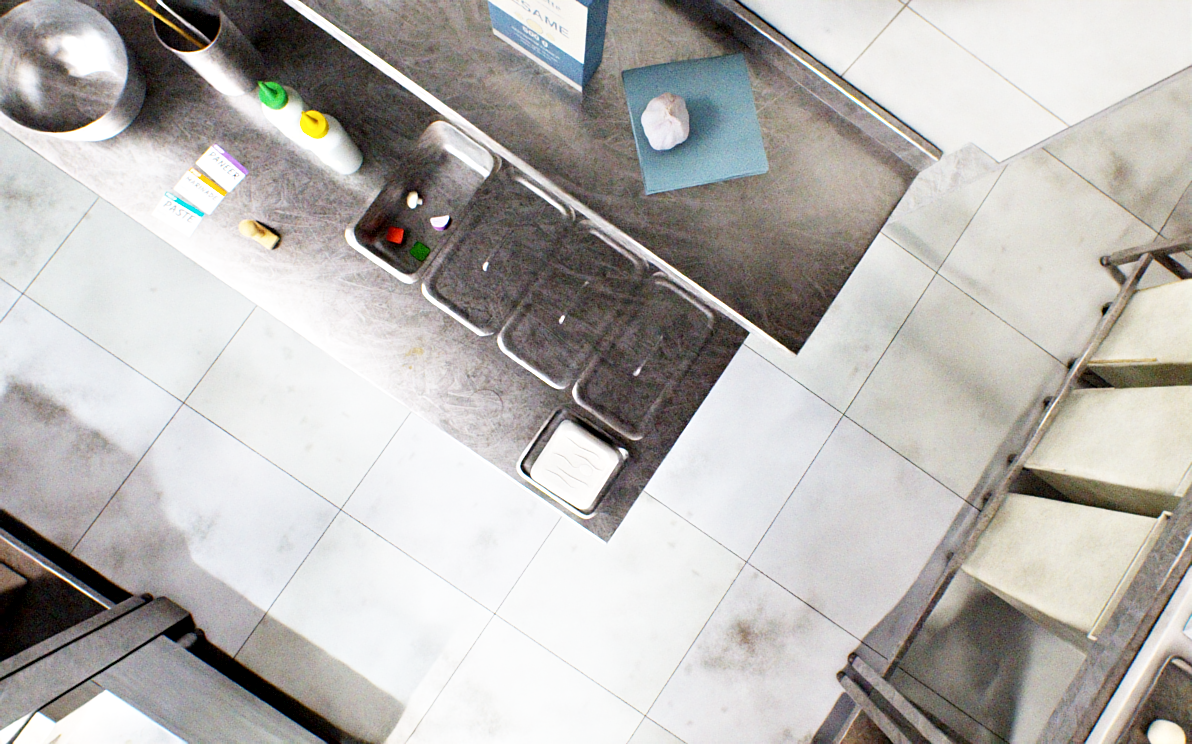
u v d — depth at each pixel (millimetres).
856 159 790
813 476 2215
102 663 1669
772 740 2166
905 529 2230
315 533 2089
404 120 1321
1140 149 2354
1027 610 1948
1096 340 2098
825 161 787
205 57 1153
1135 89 544
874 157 792
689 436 2190
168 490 2063
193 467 2071
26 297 2058
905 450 2242
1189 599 1365
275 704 2058
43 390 2049
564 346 1323
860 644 2201
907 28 634
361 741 2072
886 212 789
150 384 2073
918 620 2016
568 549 2145
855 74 735
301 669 2068
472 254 1318
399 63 755
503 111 761
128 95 1189
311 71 1312
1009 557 1919
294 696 2063
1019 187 2314
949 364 2267
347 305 1297
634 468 1323
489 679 2108
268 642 2065
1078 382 2298
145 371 2074
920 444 2247
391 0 758
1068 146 2334
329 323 1293
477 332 1308
